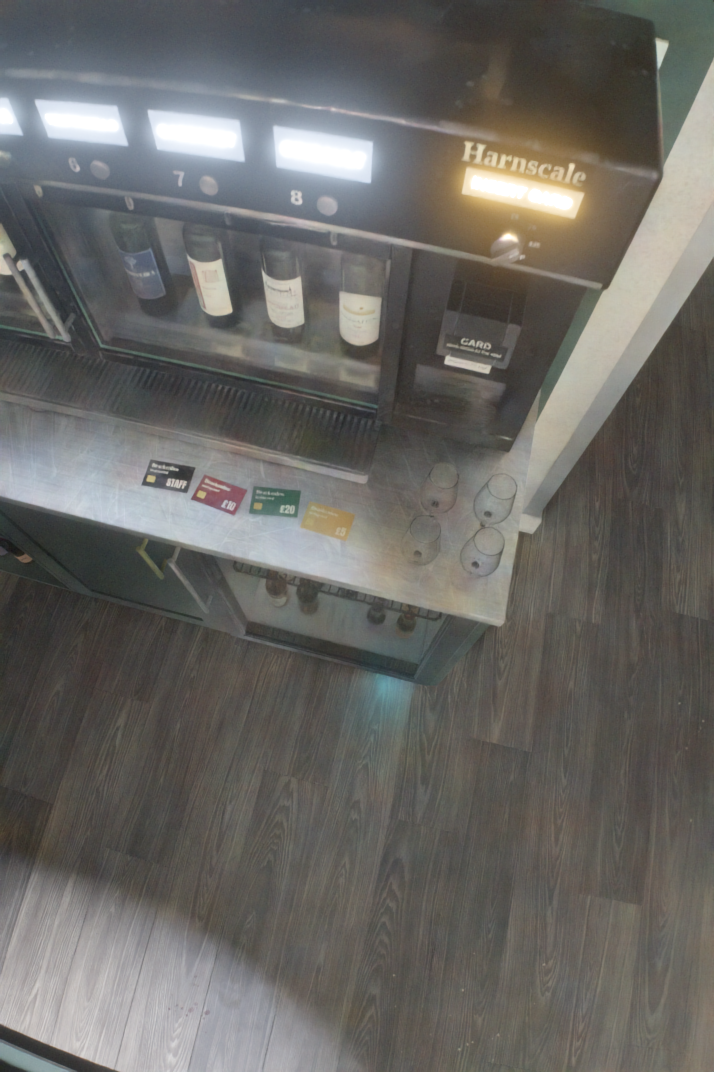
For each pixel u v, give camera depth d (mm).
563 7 625
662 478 2186
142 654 1866
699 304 2546
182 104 550
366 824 1699
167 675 1844
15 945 1523
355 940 1578
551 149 512
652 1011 1514
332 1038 1477
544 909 1622
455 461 1117
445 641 1256
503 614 1004
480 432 1077
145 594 1646
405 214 612
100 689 1819
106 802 1691
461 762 1775
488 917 1611
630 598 1997
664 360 2408
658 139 524
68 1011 1466
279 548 1036
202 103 546
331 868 1650
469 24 594
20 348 1167
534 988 1539
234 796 1715
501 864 1667
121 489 1069
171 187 646
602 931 1600
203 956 1545
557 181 538
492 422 1042
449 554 1043
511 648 1916
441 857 1670
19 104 578
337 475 1070
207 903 1599
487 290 774
